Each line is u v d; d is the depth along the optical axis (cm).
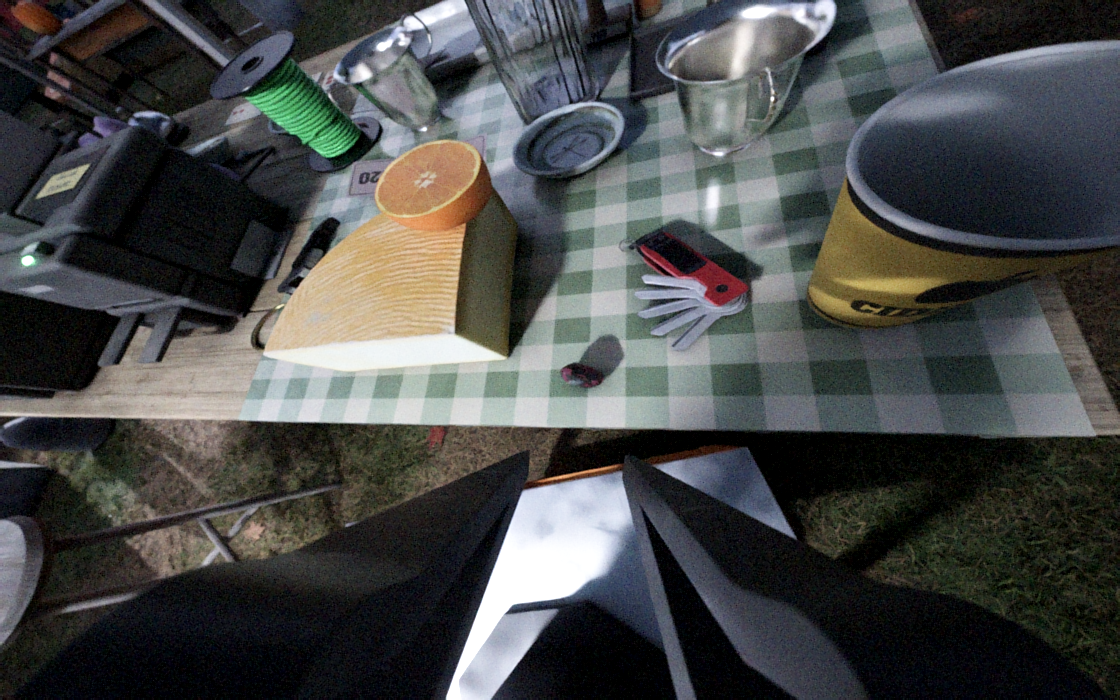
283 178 44.8
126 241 29.4
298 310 24.4
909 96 11.3
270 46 33.8
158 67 354.6
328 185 40.8
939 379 17.3
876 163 13.7
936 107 12.0
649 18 33.4
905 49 24.0
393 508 5.9
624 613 30.8
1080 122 11.4
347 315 22.7
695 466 33.0
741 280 22.1
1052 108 11.5
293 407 30.3
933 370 17.5
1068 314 16.7
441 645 5.6
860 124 23.2
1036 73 10.9
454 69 39.6
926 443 75.4
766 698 5.2
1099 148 11.5
